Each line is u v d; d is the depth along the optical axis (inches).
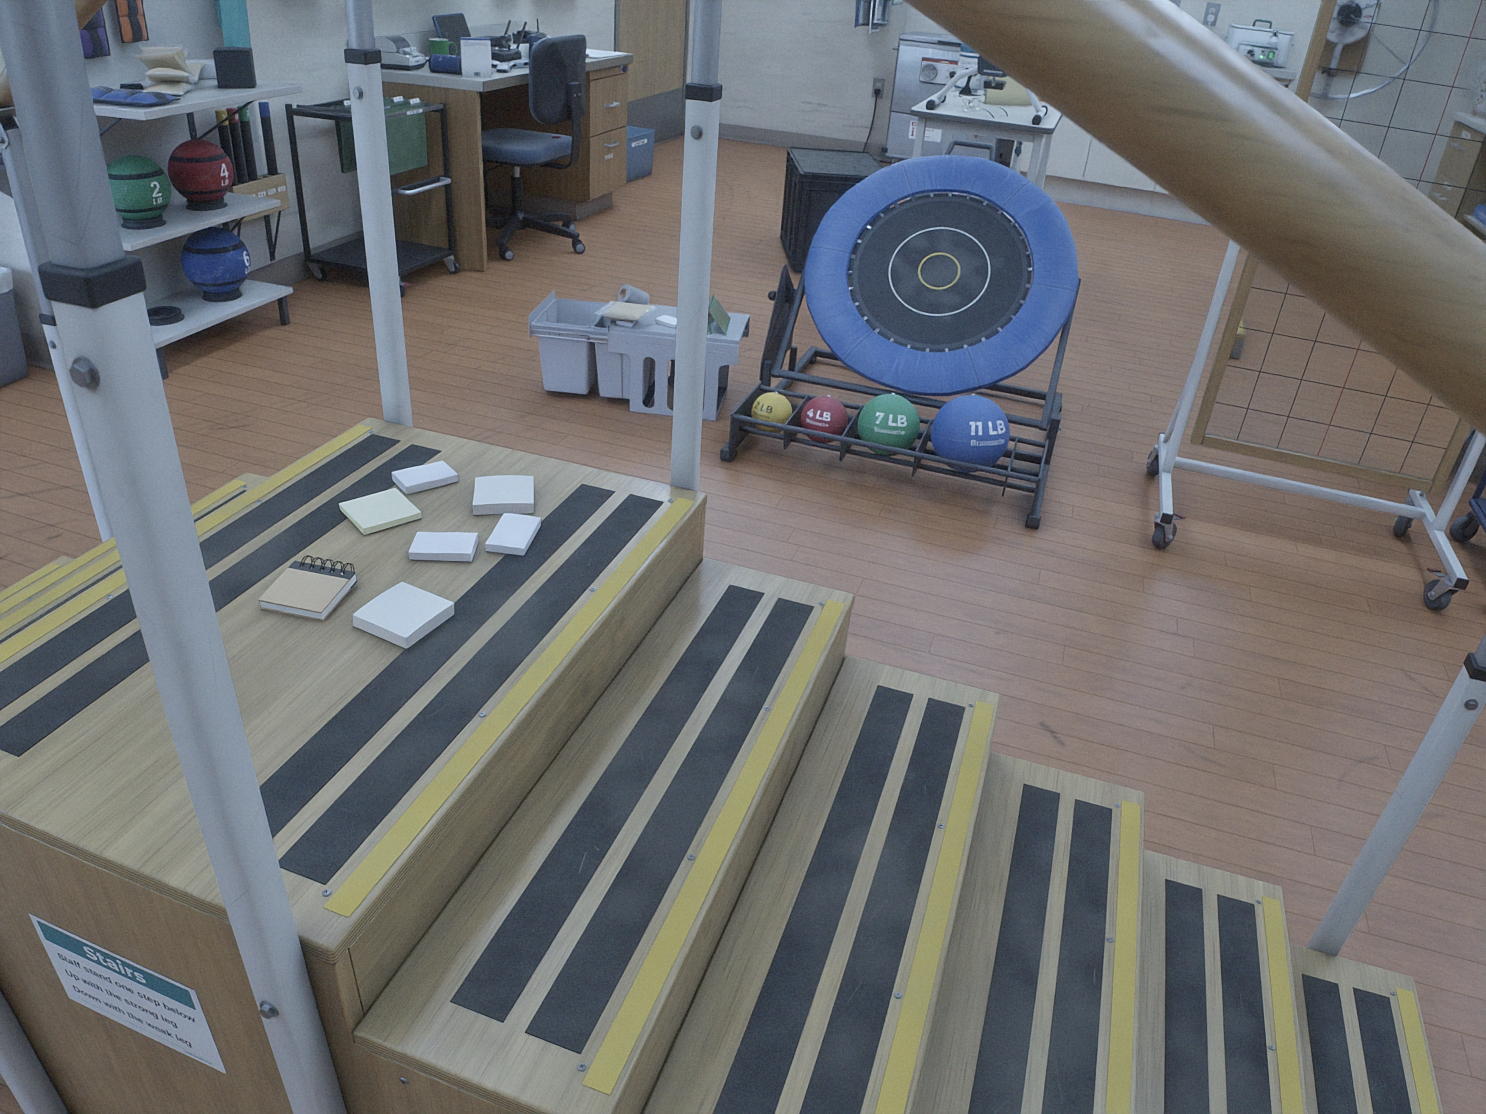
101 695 37.94
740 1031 36.94
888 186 121.39
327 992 30.75
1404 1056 50.47
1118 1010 43.10
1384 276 11.22
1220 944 51.24
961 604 91.26
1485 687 45.92
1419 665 87.81
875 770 49.16
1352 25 82.53
